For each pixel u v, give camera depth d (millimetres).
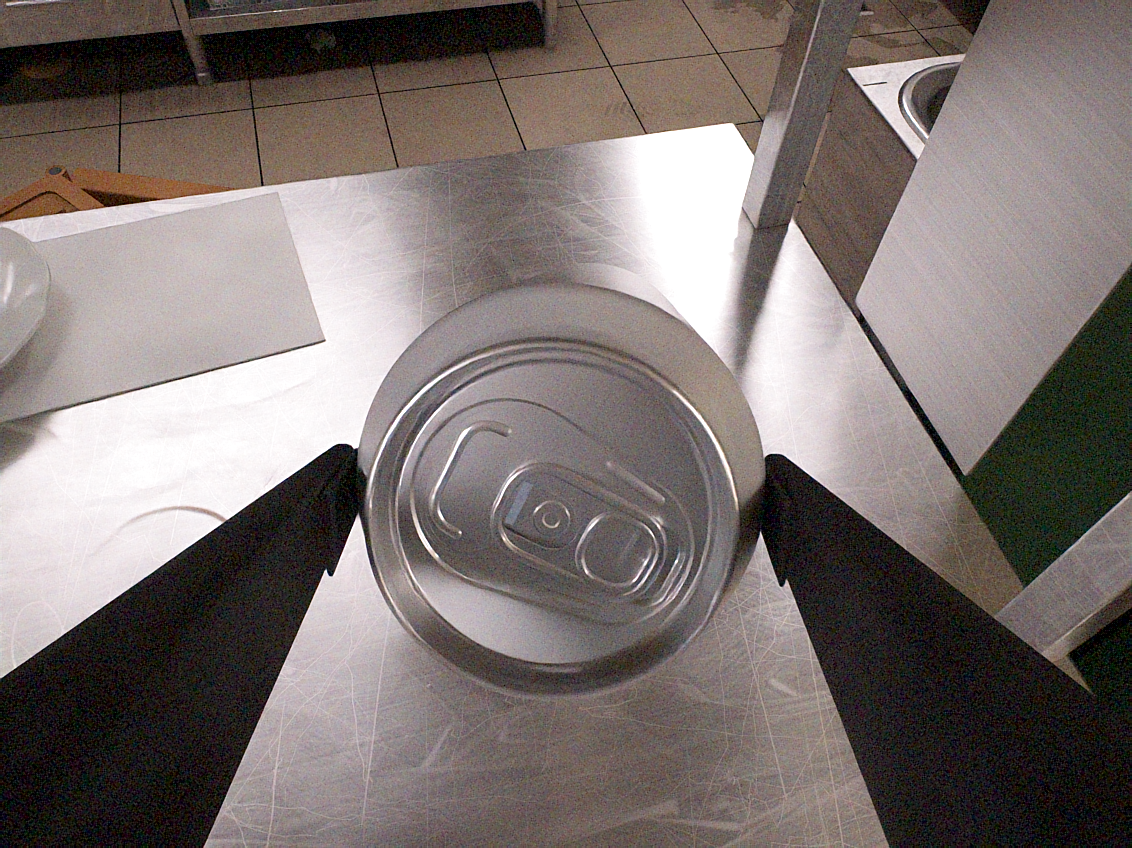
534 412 124
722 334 510
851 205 877
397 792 355
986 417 431
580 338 123
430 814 351
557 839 348
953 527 441
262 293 509
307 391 471
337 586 406
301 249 534
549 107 2212
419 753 364
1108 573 331
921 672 86
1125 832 64
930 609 95
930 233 445
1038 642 377
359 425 460
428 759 363
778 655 397
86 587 400
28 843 62
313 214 553
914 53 2440
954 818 75
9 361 449
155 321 493
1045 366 386
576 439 124
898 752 86
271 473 440
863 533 115
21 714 74
